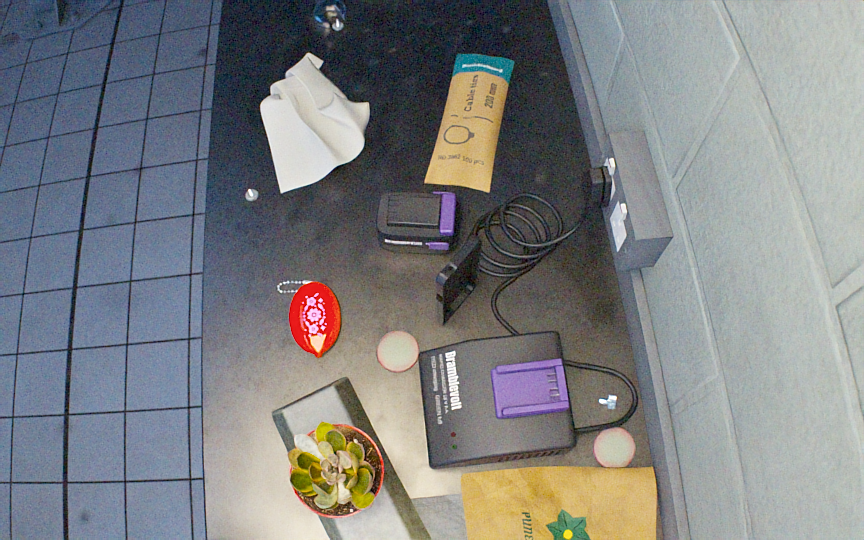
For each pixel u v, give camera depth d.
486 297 0.940
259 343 0.920
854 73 0.382
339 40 1.115
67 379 1.828
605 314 0.928
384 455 0.853
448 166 1.001
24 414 1.787
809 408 0.488
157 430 1.773
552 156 1.022
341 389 0.862
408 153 1.027
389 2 1.147
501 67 1.070
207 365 0.909
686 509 0.774
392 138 1.038
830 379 0.456
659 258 0.815
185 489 1.714
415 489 0.846
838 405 0.445
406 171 1.015
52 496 1.699
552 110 1.054
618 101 0.896
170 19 2.331
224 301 0.943
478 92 1.034
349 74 1.087
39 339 1.873
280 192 1.006
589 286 0.944
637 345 0.881
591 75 1.006
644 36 0.759
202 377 0.903
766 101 0.509
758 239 0.556
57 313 1.904
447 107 1.043
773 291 0.538
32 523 1.668
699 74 0.629
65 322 1.893
